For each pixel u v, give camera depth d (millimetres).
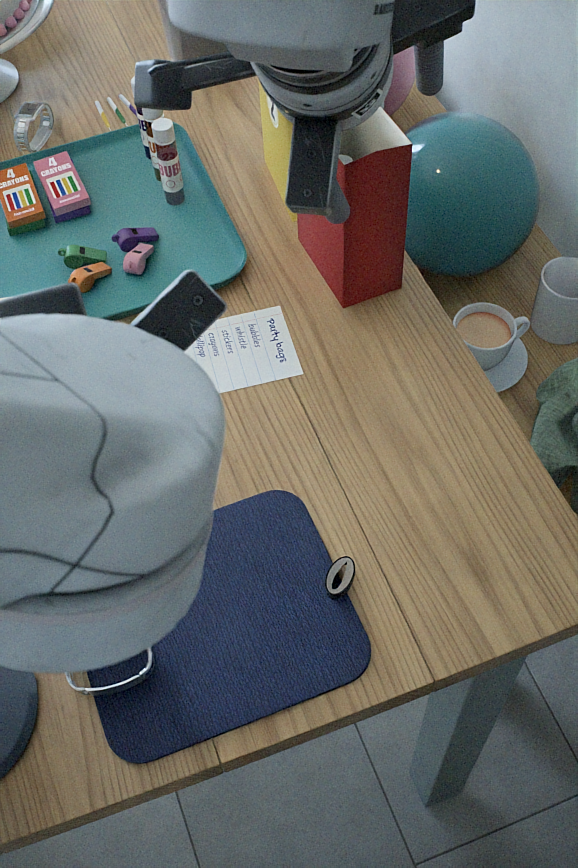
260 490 831
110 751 703
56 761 700
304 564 783
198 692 723
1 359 214
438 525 802
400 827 1361
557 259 1256
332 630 748
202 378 257
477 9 1463
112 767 696
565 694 1463
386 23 336
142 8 1306
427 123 1258
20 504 204
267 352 922
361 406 879
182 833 1371
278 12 310
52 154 1104
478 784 1391
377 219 874
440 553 787
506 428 857
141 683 730
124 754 698
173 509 226
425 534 798
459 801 1378
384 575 779
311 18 312
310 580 774
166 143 977
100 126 1149
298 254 1000
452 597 763
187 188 1067
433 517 807
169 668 736
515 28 1374
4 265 1009
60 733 713
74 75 1217
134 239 999
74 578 222
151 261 1001
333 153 456
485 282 1365
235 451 857
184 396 249
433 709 1110
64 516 209
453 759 1168
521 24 1354
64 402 209
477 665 730
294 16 311
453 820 1362
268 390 896
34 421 194
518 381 1257
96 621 235
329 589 756
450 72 1630
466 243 1226
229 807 1390
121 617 239
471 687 926
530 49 1354
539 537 791
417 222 1235
